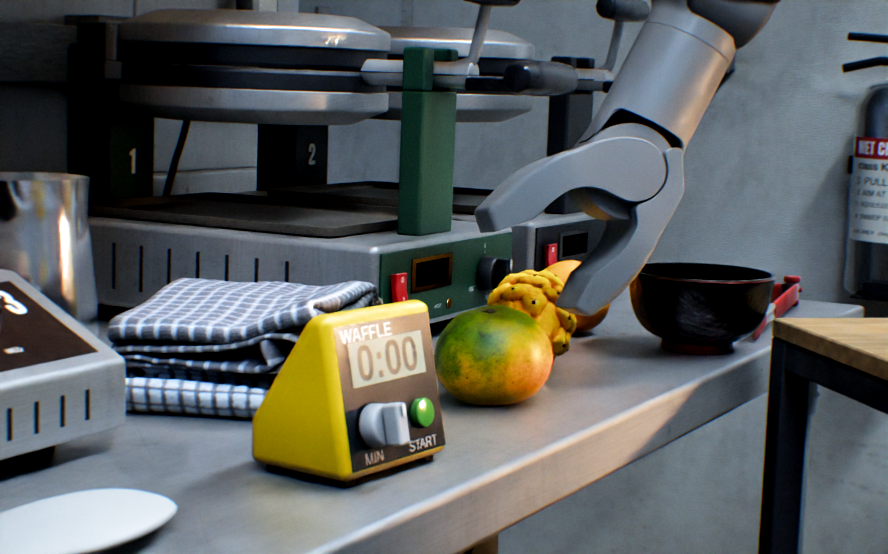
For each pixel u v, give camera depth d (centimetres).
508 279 119.9
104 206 140.1
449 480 84.9
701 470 289.7
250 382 98.5
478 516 85.7
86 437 91.9
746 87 278.3
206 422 96.9
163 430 94.3
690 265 134.7
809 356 122.4
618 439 102.9
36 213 113.5
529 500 91.4
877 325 126.3
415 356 87.4
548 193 102.0
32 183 112.9
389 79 130.3
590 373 117.3
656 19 105.3
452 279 130.8
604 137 103.6
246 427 95.9
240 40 125.6
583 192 104.5
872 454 273.8
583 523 302.7
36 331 86.3
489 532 87.1
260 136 170.2
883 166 250.5
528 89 120.7
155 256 129.2
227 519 76.2
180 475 84.1
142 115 145.6
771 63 275.6
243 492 81.1
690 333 125.1
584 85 152.9
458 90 152.6
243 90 126.1
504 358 101.6
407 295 122.6
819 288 275.5
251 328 96.7
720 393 120.7
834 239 273.3
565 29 294.2
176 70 127.4
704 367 121.4
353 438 82.3
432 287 127.5
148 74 129.2
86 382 85.4
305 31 126.7
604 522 300.5
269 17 127.3
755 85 277.4
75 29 159.0
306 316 96.2
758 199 279.2
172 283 109.2
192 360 97.9
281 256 123.3
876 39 256.4
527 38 298.2
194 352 97.5
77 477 83.0
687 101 104.1
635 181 102.6
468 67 126.8
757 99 277.5
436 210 130.4
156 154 176.6
